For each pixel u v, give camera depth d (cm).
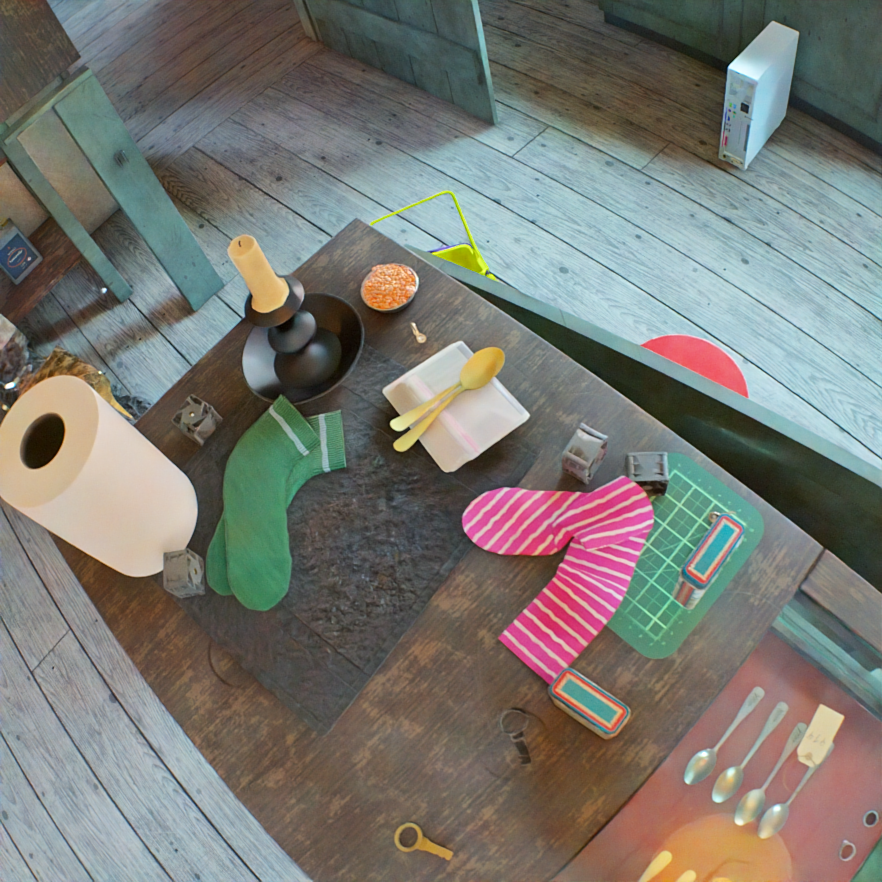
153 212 179.1
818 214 189.9
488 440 73.2
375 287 84.9
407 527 72.8
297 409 81.2
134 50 303.5
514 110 228.0
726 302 182.0
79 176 223.2
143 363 207.8
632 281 189.7
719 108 215.0
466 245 170.2
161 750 155.6
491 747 62.4
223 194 234.7
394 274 84.0
